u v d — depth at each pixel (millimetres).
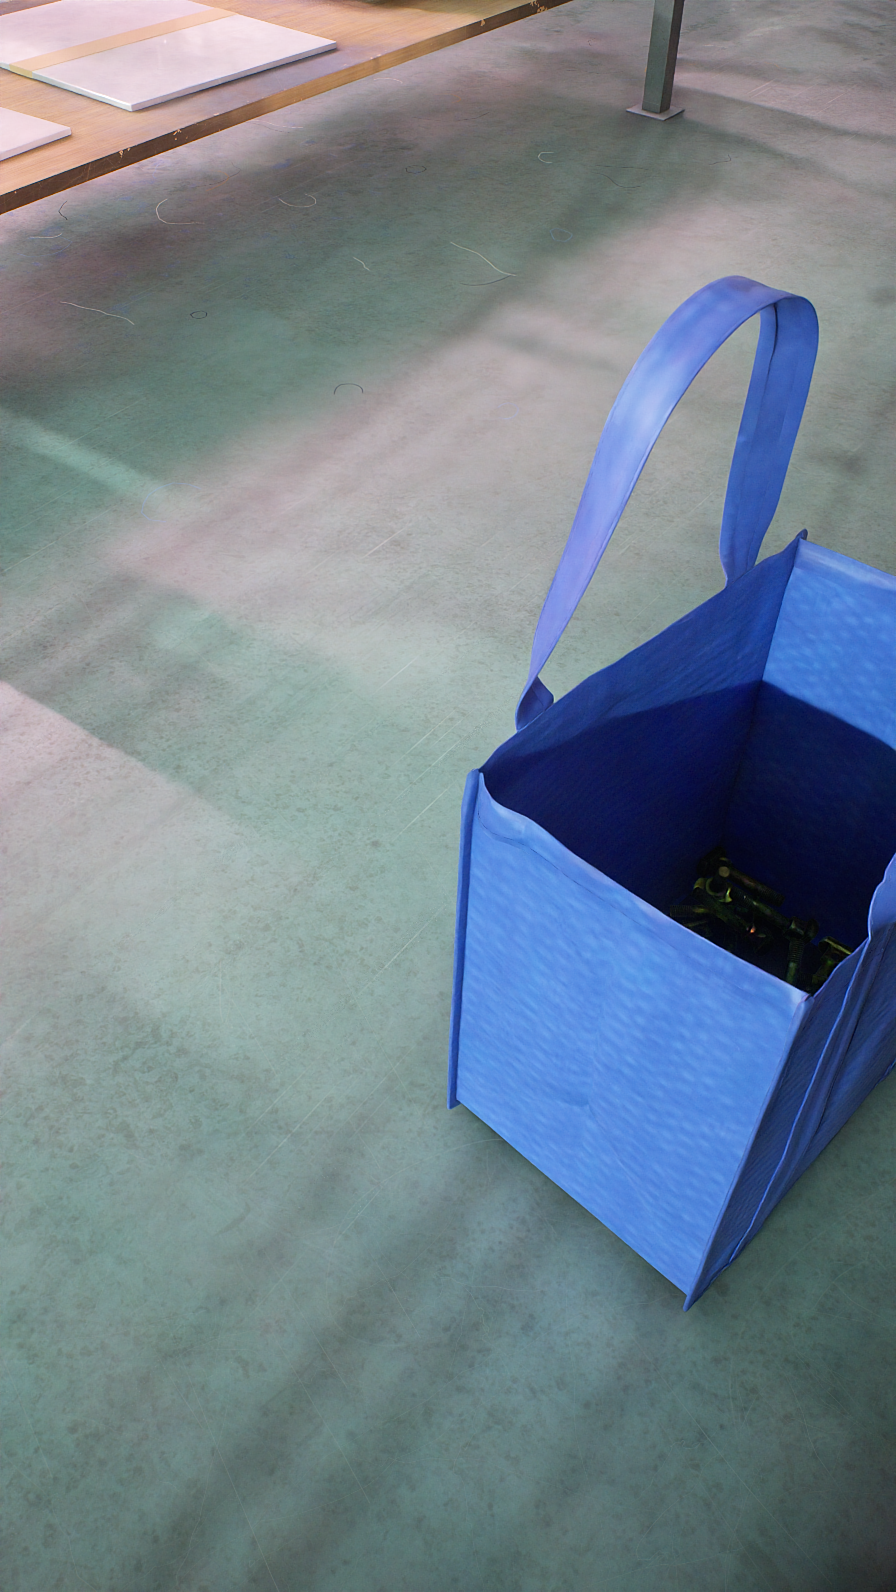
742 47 2685
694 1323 796
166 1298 798
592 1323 794
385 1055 926
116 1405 752
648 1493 726
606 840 882
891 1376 776
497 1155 873
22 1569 690
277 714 1178
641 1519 717
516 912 697
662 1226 769
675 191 2098
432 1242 828
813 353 655
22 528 1374
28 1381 760
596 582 1334
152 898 1022
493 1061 815
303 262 1863
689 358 572
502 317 1755
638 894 970
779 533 1407
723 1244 761
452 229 1962
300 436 1521
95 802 1094
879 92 2503
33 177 1489
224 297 1776
